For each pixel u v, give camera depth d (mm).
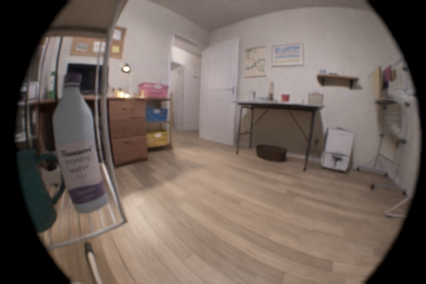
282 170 1367
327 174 1221
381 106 915
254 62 2048
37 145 676
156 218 636
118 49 1295
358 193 776
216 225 633
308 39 1427
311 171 1323
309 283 267
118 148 1139
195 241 523
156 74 1861
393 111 818
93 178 175
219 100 2467
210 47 2411
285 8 1444
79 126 147
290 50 1627
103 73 124
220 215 710
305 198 843
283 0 1273
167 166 1352
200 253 461
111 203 670
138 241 465
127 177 1027
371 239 320
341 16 968
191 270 377
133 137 1255
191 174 1213
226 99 2356
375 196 657
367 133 1147
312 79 1543
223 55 2242
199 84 3997
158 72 1879
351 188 876
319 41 1334
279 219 664
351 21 894
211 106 2616
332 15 1056
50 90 631
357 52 1015
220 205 801
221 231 593
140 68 1635
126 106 1140
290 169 1393
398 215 310
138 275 305
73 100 133
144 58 1638
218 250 481
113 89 1359
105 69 125
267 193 940
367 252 264
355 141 1277
